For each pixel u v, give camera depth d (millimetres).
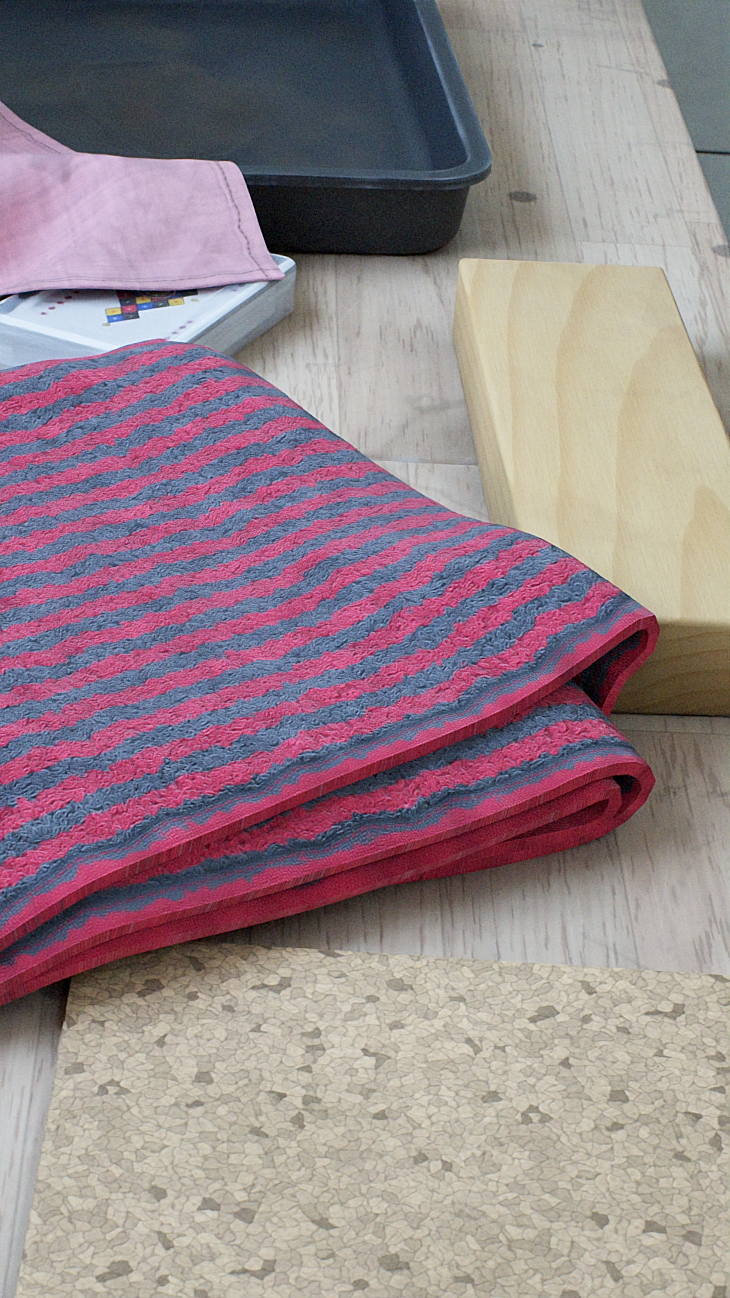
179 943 603
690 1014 594
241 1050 572
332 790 619
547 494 749
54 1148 541
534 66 1167
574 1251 526
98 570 689
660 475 764
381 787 624
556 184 1044
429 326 918
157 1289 509
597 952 617
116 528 710
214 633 665
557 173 1055
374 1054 574
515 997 595
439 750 637
